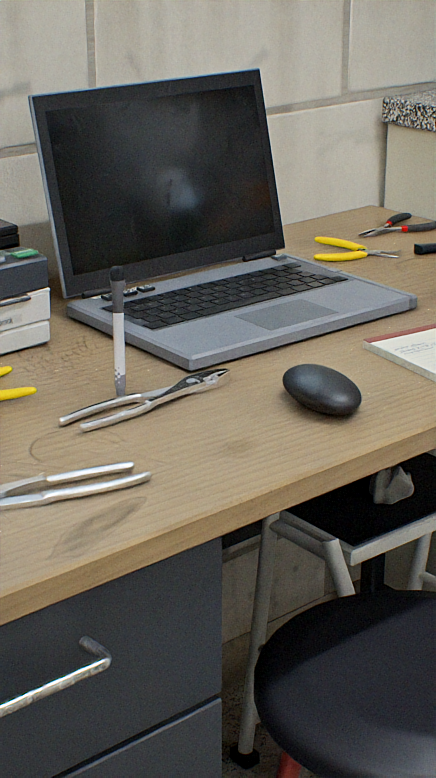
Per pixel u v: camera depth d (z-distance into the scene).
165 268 1.603
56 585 0.991
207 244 1.639
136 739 1.119
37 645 1.012
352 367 1.384
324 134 1.951
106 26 1.648
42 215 1.663
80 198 1.525
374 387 1.332
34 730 1.035
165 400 1.282
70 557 1.008
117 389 1.307
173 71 1.736
